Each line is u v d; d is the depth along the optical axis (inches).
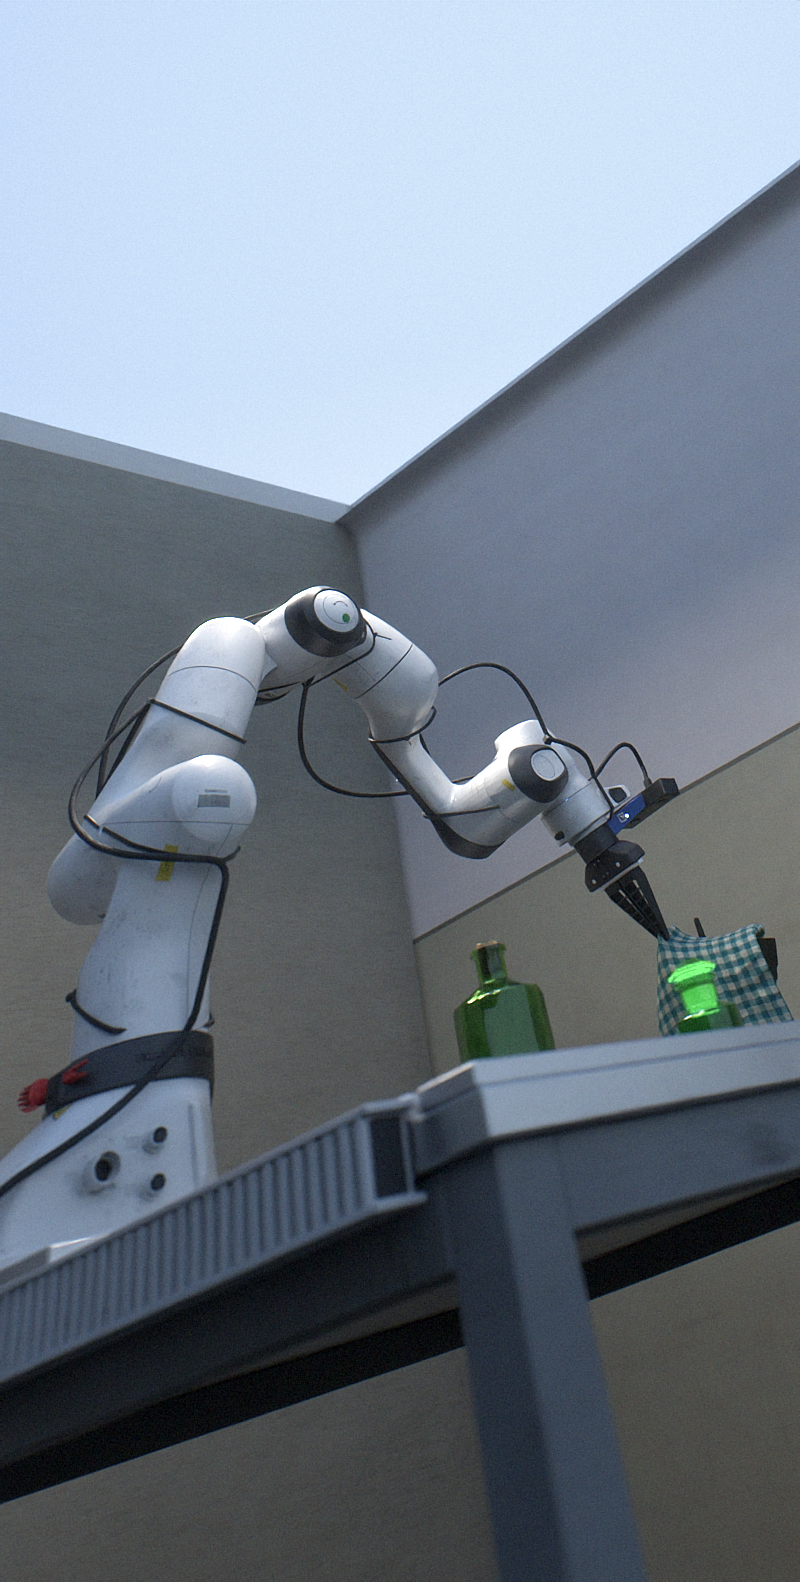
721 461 110.15
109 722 100.86
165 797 38.18
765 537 101.38
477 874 102.71
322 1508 67.45
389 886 106.78
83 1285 22.36
